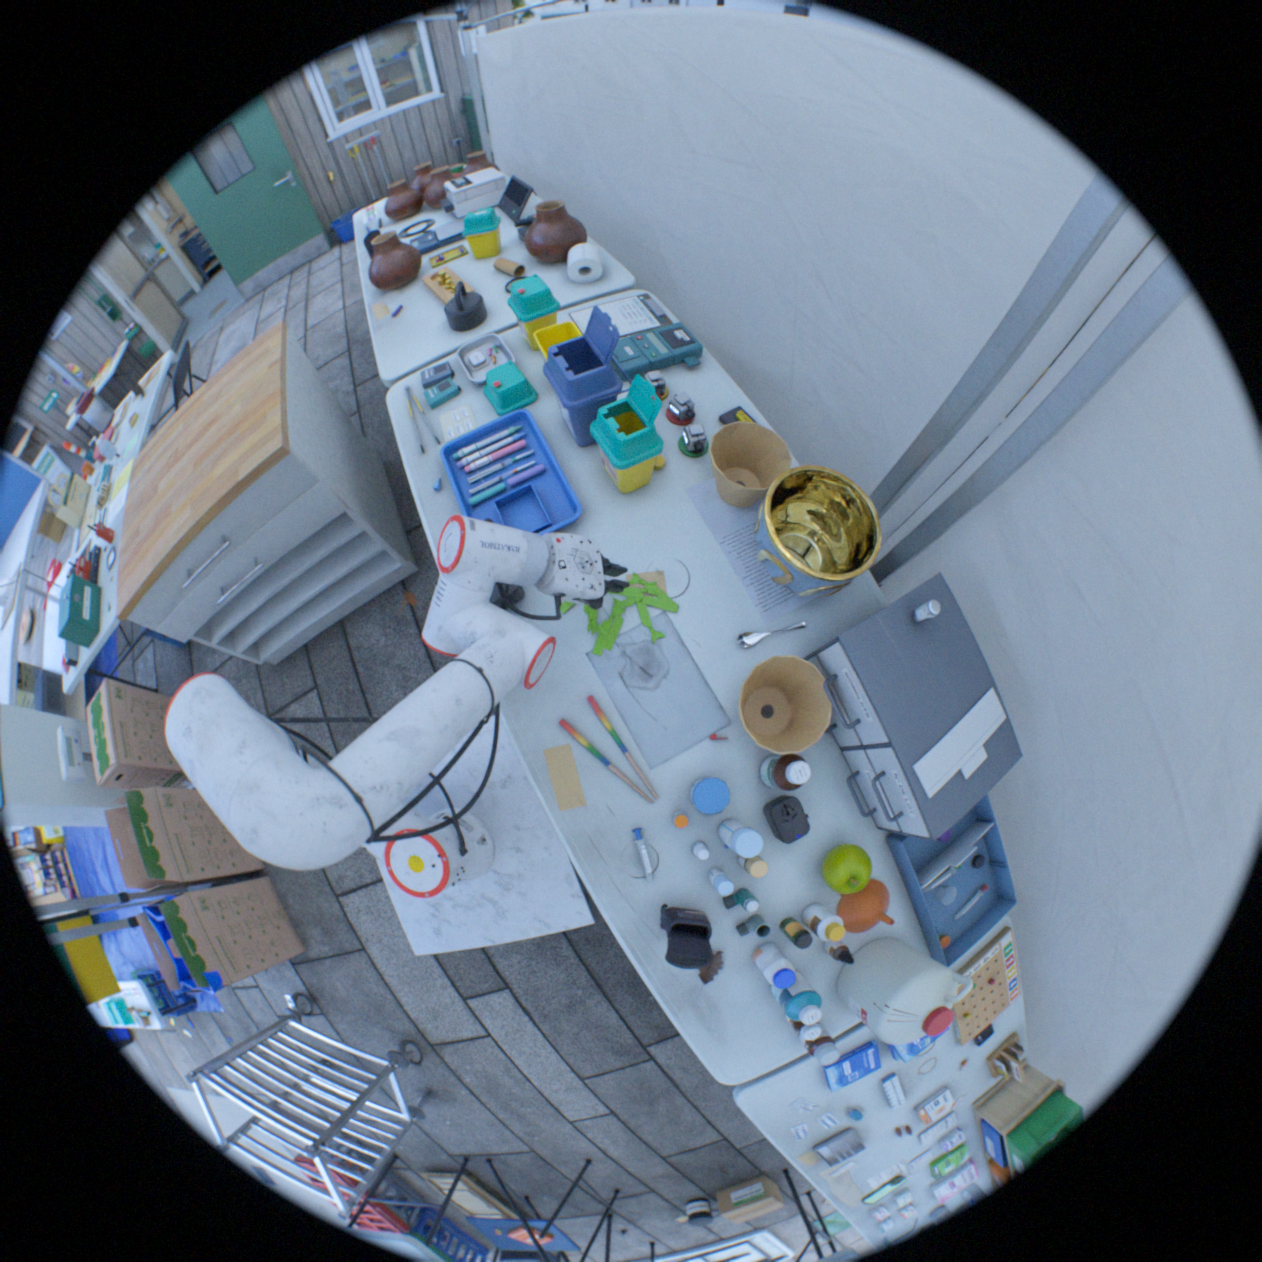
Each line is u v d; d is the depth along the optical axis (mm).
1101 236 147
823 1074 660
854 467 1006
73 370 1160
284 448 800
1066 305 285
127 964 1075
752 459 928
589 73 600
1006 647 733
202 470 788
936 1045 653
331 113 1139
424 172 1202
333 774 367
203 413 842
